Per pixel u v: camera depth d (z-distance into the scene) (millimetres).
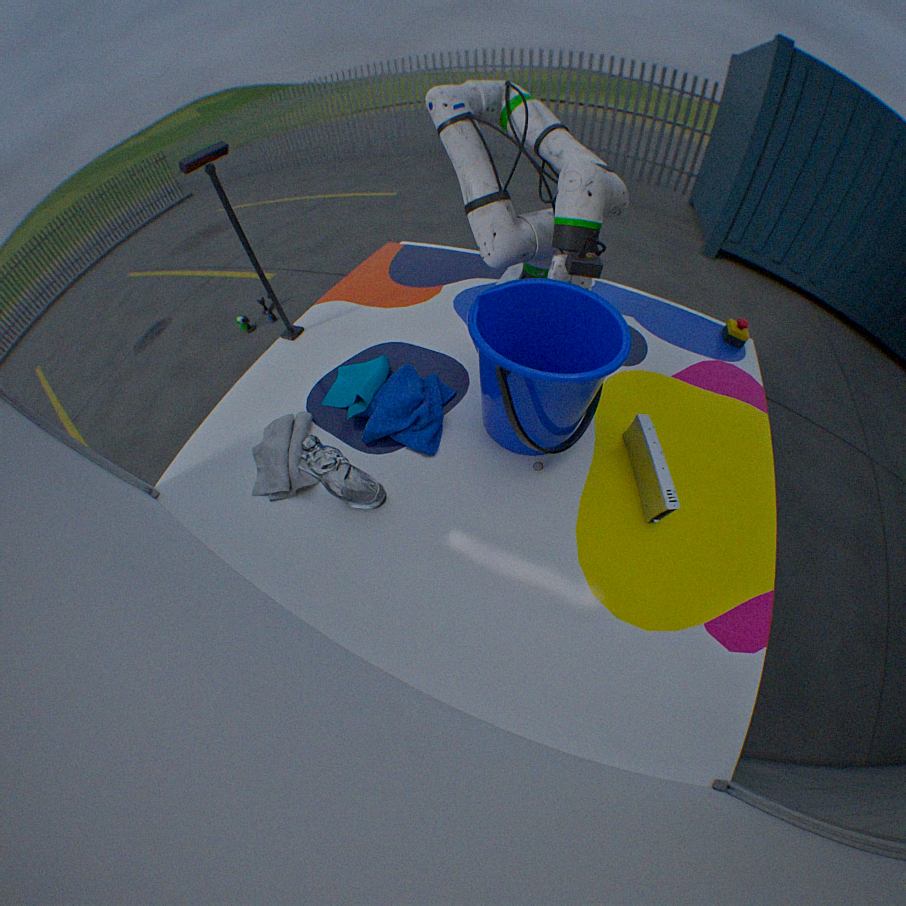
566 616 508
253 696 205
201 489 672
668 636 471
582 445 665
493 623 512
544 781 270
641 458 591
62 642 101
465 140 562
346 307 965
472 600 533
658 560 537
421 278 1018
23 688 55
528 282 534
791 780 459
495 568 557
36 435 316
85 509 283
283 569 574
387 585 553
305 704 242
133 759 77
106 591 186
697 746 368
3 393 273
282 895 55
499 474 645
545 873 114
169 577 316
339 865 85
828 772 517
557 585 534
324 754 180
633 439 621
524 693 453
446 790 197
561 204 522
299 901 55
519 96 514
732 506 571
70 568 166
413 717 337
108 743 74
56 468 299
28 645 76
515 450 655
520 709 441
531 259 776
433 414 691
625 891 94
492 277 997
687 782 339
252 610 413
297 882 65
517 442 623
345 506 631
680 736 383
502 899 87
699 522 563
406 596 542
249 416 769
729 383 734
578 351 609
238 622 337
